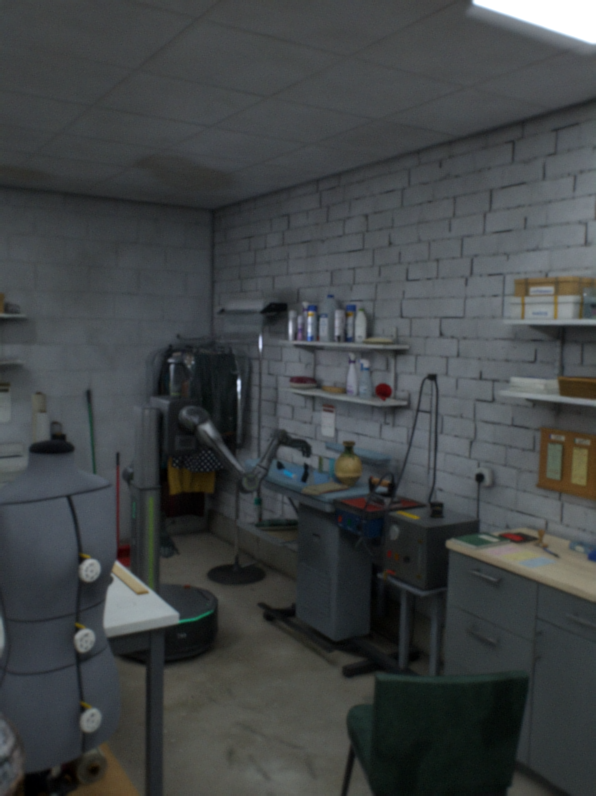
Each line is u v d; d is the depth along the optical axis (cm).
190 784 298.2
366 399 439.9
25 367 576.4
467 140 388.1
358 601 422.3
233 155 443.0
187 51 277.9
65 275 585.9
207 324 652.2
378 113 351.1
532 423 356.8
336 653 422.5
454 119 357.8
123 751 320.3
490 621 316.3
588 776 276.7
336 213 489.9
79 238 589.0
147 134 399.1
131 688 376.1
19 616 167.0
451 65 285.9
